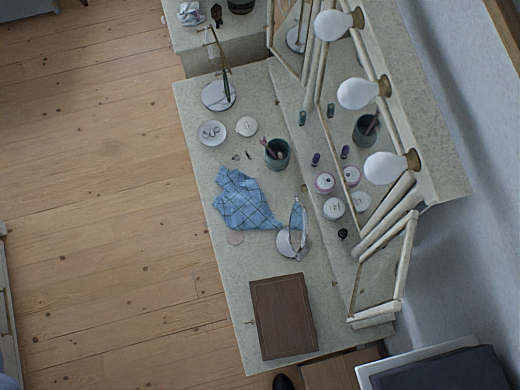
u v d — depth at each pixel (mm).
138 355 2292
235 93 1785
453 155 816
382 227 1185
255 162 1728
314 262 1631
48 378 2272
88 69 2696
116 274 2394
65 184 2522
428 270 1219
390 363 1031
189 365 2276
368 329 1571
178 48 1764
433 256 1165
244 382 2251
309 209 1680
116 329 2325
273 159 1722
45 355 2299
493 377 913
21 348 2310
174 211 2473
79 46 2736
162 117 2612
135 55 2714
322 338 1566
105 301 2360
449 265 1090
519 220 785
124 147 2570
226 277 1623
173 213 2470
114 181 2521
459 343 1039
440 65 901
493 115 780
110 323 2333
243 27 1782
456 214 993
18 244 2443
